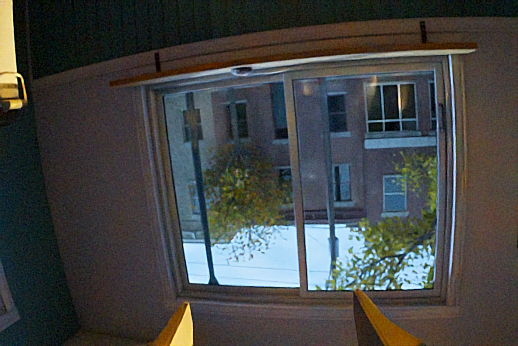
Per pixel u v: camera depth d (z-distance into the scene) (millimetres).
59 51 2126
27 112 2230
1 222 2001
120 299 2418
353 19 1671
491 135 1618
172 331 137
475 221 1724
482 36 1529
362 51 1521
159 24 1922
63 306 2462
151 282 2309
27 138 2235
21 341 2036
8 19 415
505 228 1685
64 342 2416
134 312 2410
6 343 1916
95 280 2443
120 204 2242
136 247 2280
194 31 1884
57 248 2468
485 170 1661
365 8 1643
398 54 1581
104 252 2362
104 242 2343
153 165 2139
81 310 2558
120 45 2008
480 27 1510
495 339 1810
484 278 1765
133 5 1937
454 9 1530
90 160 2236
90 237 2368
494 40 1516
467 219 1733
